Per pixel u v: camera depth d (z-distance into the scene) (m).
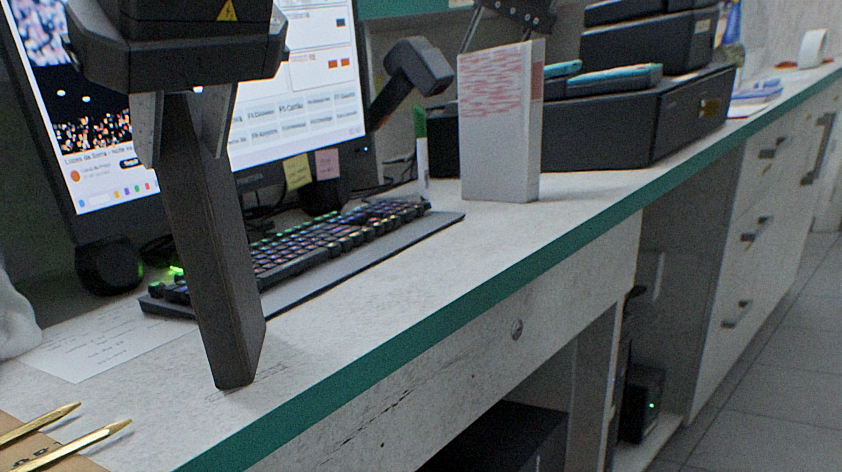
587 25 1.087
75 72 0.632
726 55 1.665
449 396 0.631
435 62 0.924
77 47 0.300
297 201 1.170
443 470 0.957
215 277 0.425
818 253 2.620
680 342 1.499
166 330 0.623
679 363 1.526
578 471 1.189
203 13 0.297
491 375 0.687
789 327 2.079
